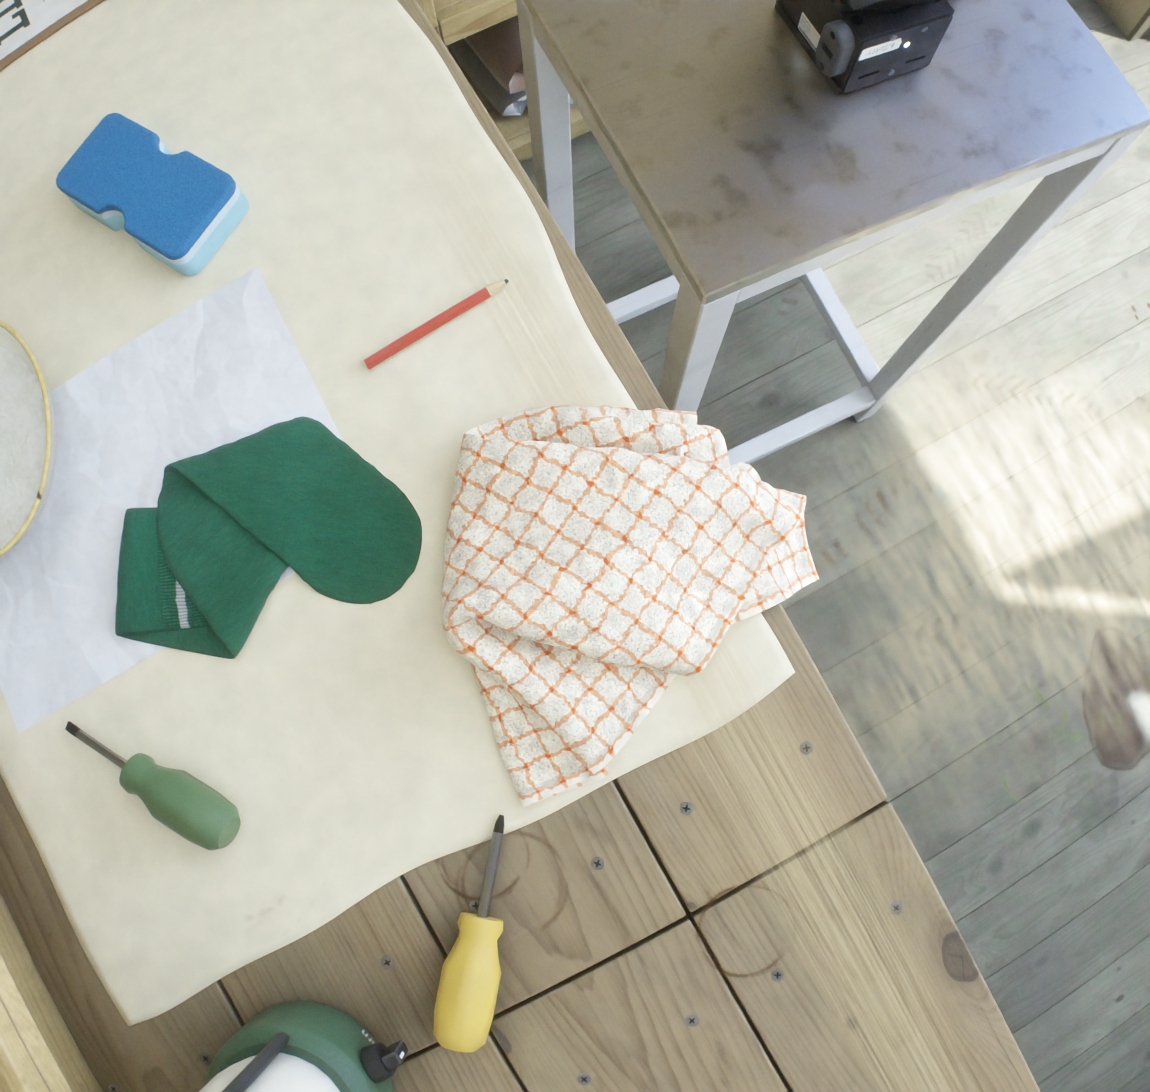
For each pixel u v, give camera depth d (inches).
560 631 20.67
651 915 21.44
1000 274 36.97
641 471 21.19
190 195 22.89
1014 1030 53.42
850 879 21.54
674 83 25.26
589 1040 20.95
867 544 58.49
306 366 23.58
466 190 24.34
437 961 21.26
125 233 24.28
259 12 25.48
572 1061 20.86
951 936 21.28
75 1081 19.71
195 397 23.44
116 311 23.89
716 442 22.73
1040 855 55.27
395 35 25.22
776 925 21.38
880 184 24.74
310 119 24.78
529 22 26.99
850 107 25.15
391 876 21.55
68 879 21.46
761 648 22.39
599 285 61.29
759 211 24.58
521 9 27.08
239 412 23.36
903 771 56.23
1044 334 60.80
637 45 25.48
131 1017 20.89
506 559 21.14
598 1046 20.93
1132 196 62.69
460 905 21.48
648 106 25.13
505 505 21.58
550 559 20.88
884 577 58.16
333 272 23.99
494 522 21.59
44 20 25.52
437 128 24.67
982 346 60.63
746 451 53.90
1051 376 60.31
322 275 23.98
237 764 21.98
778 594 22.51
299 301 23.87
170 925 21.32
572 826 21.78
